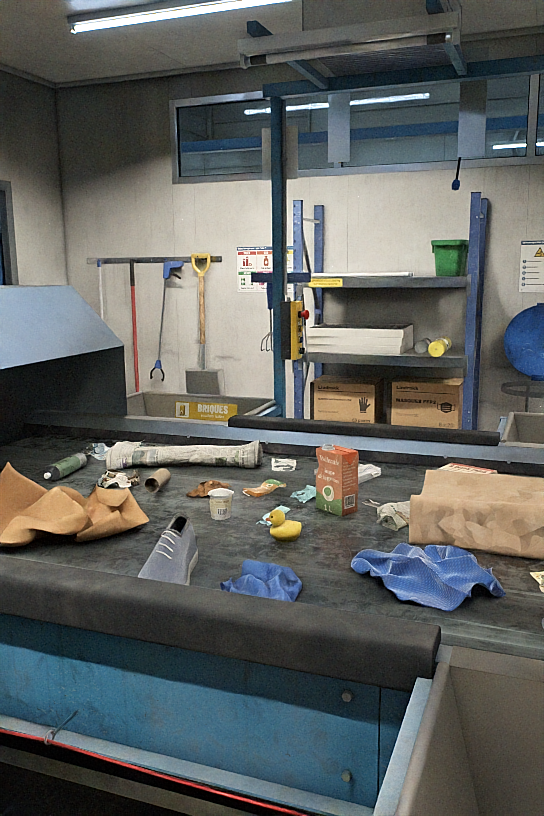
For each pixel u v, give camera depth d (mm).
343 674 1042
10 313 2316
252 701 1184
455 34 1897
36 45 4186
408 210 4387
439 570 1460
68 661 1308
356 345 4220
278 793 1174
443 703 941
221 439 2527
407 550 1542
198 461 2284
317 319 4639
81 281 5295
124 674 1268
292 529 1652
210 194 4817
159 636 1146
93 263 5224
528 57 2428
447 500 1600
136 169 4974
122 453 2277
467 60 2703
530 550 1546
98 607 1181
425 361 4069
